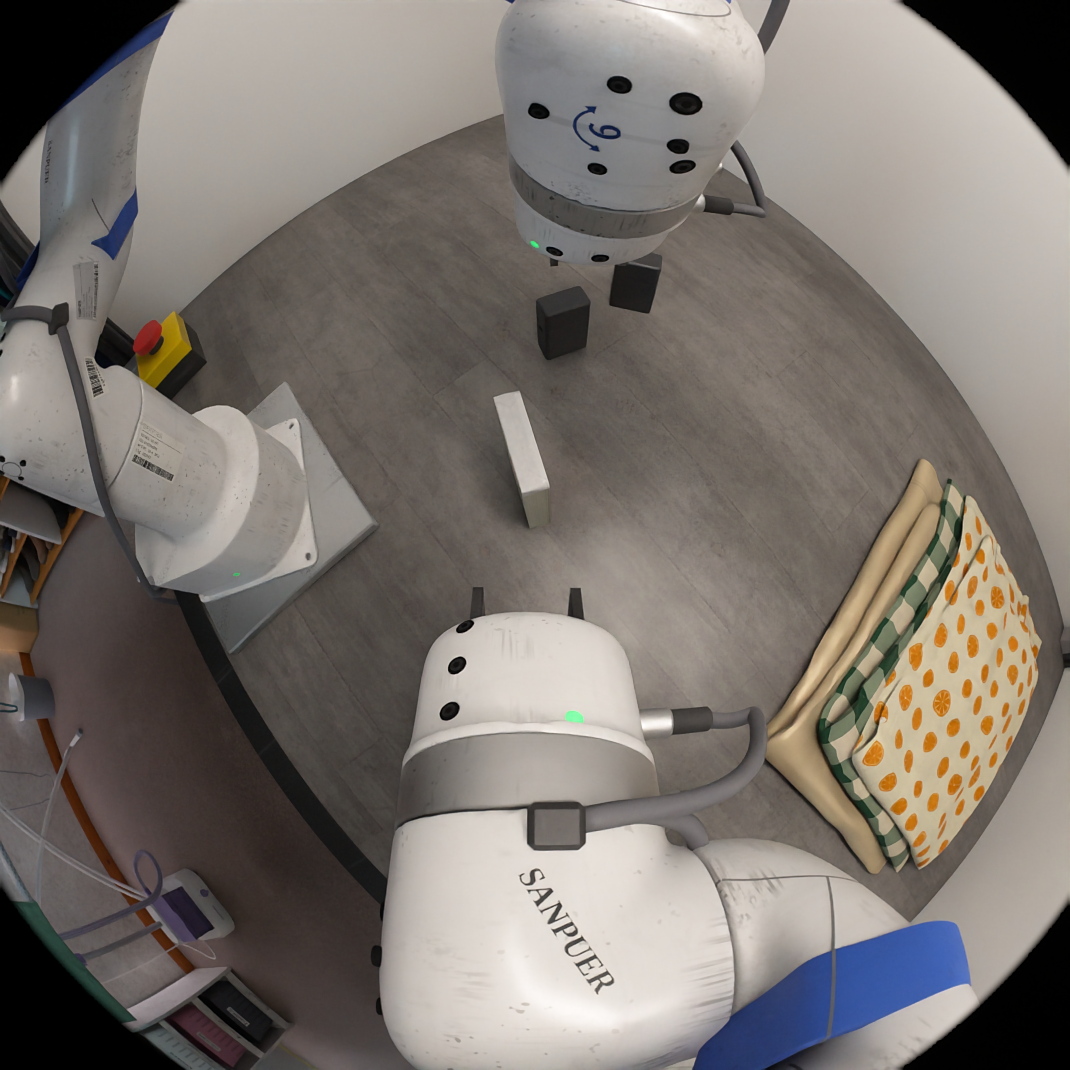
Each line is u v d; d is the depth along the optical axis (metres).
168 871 0.939
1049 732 0.243
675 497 0.345
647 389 0.364
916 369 0.367
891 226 0.301
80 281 0.103
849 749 0.270
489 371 0.371
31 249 0.126
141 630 1.138
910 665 0.289
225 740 1.066
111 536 1.212
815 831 0.283
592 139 0.091
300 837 1.006
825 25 0.117
